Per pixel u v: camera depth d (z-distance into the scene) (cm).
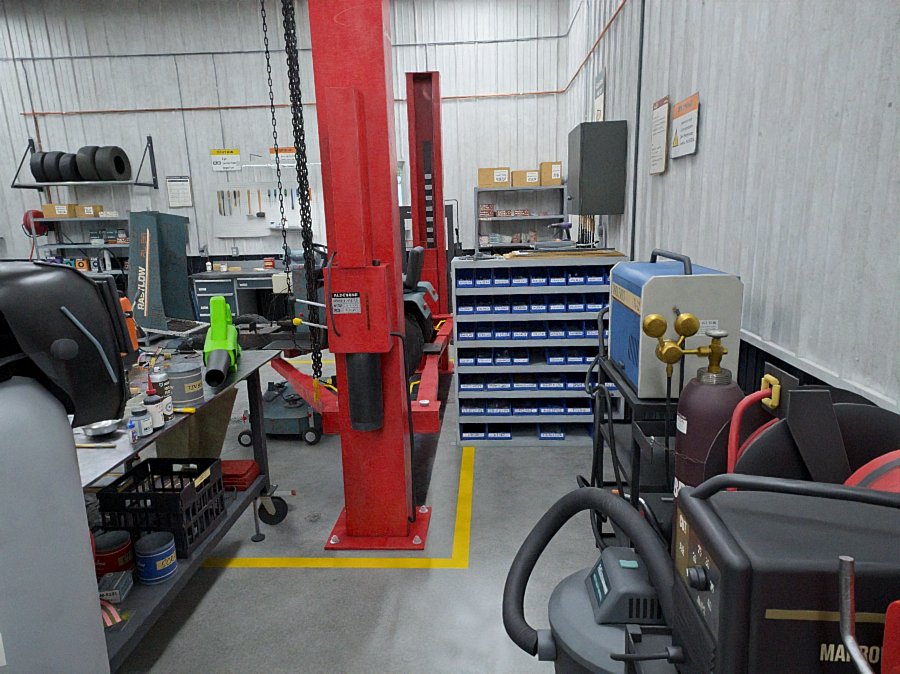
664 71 316.6
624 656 100.3
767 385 125.7
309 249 280.6
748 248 221.2
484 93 714.2
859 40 156.7
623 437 238.7
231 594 260.9
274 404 454.5
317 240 763.6
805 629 78.8
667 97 309.1
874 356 151.2
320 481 365.4
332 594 258.1
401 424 285.4
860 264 154.8
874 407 117.2
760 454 120.1
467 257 401.2
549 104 711.8
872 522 86.6
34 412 100.5
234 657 224.5
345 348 262.5
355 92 239.5
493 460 387.3
